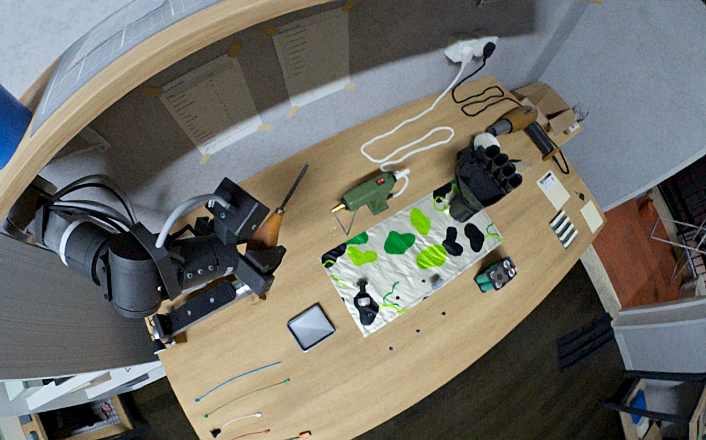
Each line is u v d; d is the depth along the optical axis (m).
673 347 0.664
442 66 0.652
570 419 1.014
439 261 0.593
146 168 0.432
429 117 0.727
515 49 0.716
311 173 0.664
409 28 0.471
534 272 0.581
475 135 0.710
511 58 0.764
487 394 1.124
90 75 0.120
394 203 0.638
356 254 0.599
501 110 0.749
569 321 1.225
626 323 1.073
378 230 0.616
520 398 1.101
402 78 0.628
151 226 0.585
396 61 0.557
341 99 0.594
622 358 1.102
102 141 0.309
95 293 0.488
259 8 0.140
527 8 0.518
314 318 0.552
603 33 0.585
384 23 0.434
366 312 0.558
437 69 0.656
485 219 0.625
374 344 0.537
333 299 0.568
